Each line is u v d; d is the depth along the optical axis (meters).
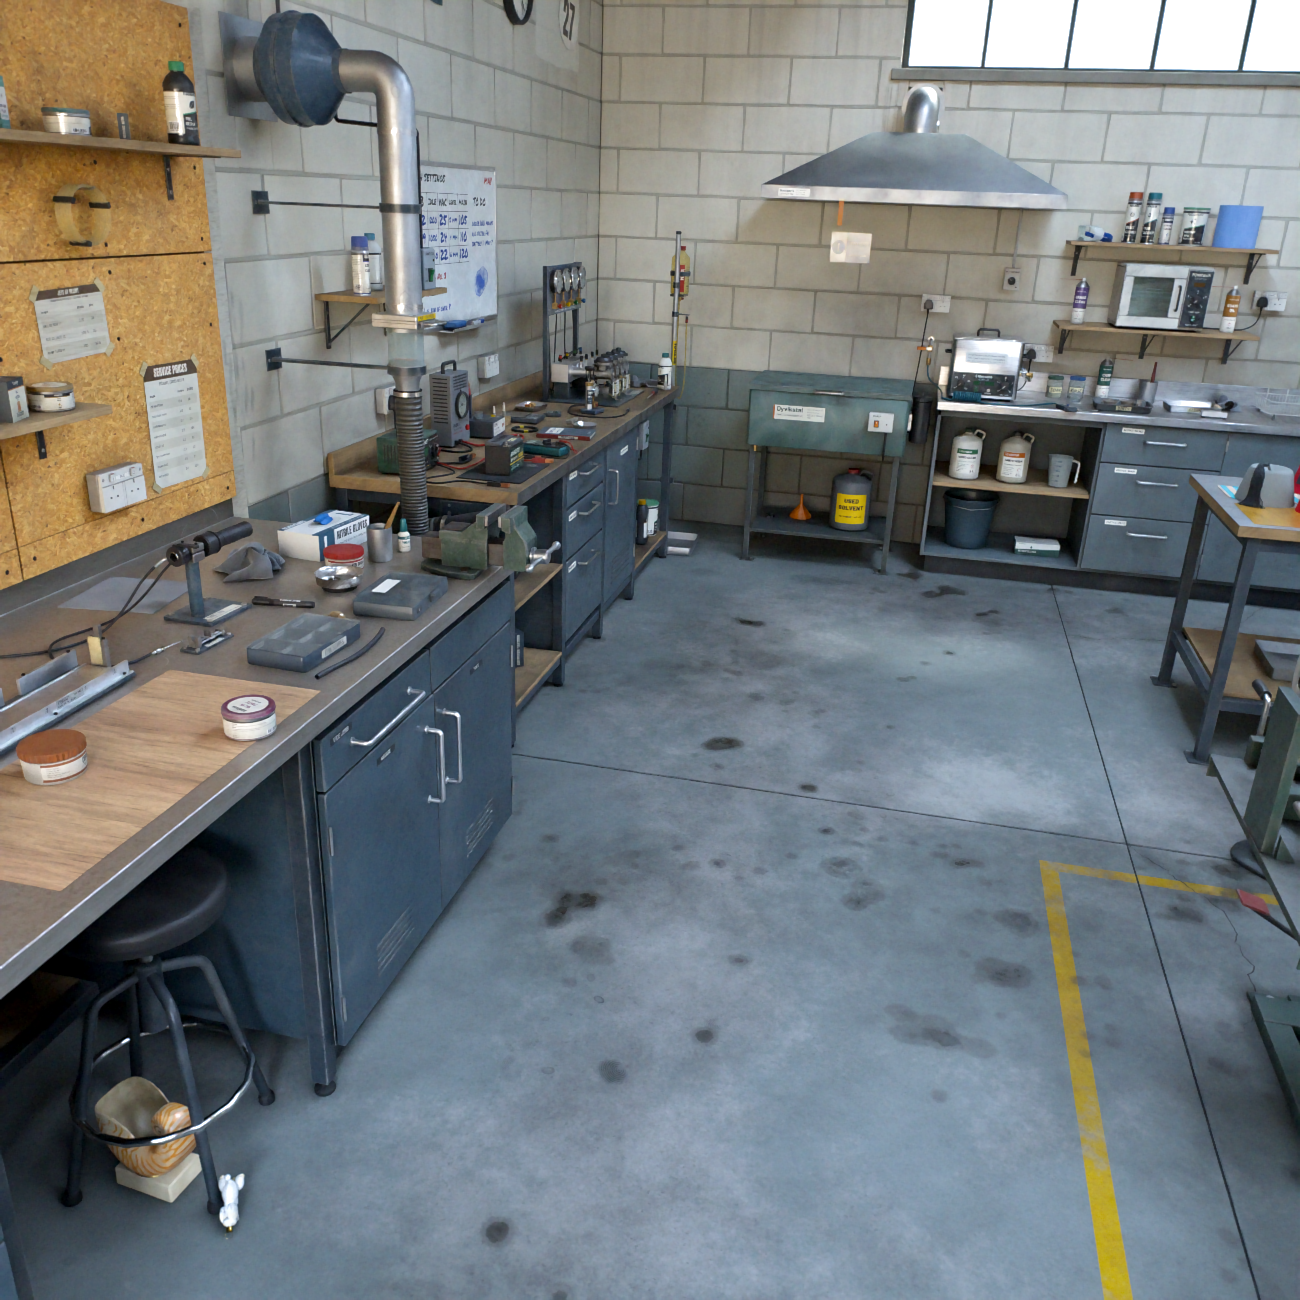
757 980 2.759
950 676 4.619
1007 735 4.114
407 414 3.209
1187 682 4.654
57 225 2.374
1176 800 3.700
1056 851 3.374
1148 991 2.776
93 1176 2.143
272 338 3.275
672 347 5.659
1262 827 2.218
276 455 3.363
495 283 4.843
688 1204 2.134
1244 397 5.770
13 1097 2.319
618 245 6.258
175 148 2.452
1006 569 5.860
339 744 2.158
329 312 3.562
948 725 4.176
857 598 5.502
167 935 1.890
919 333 6.051
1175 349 5.787
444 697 2.645
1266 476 3.884
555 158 5.430
